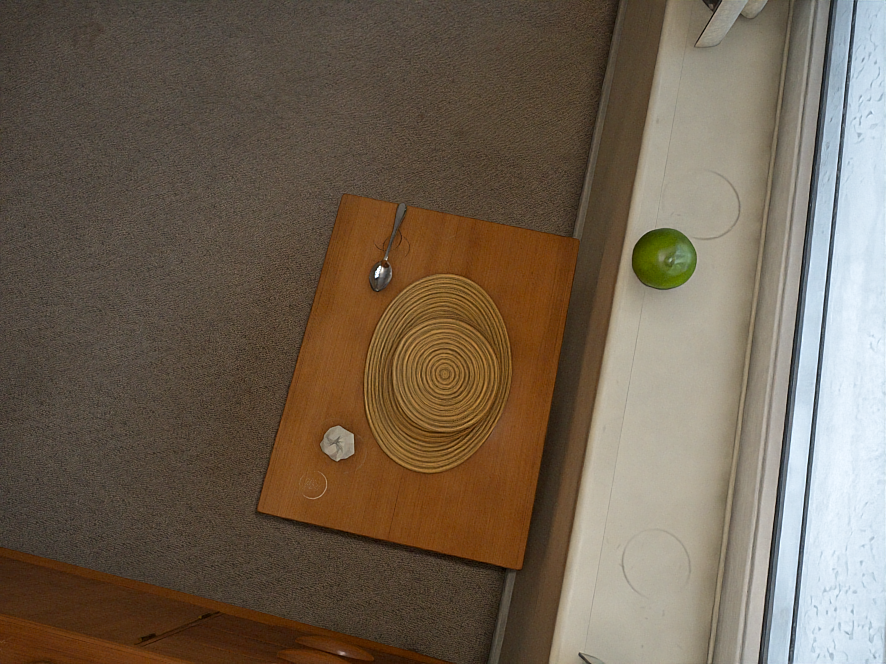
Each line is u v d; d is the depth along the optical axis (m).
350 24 1.980
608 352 0.832
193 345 1.744
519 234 1.291
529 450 1.192
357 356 1.233
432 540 1.155
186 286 1.783
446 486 1.177
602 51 1.957
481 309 1.246
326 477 1.180
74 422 1.696
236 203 1.841
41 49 1.960
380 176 1.860
